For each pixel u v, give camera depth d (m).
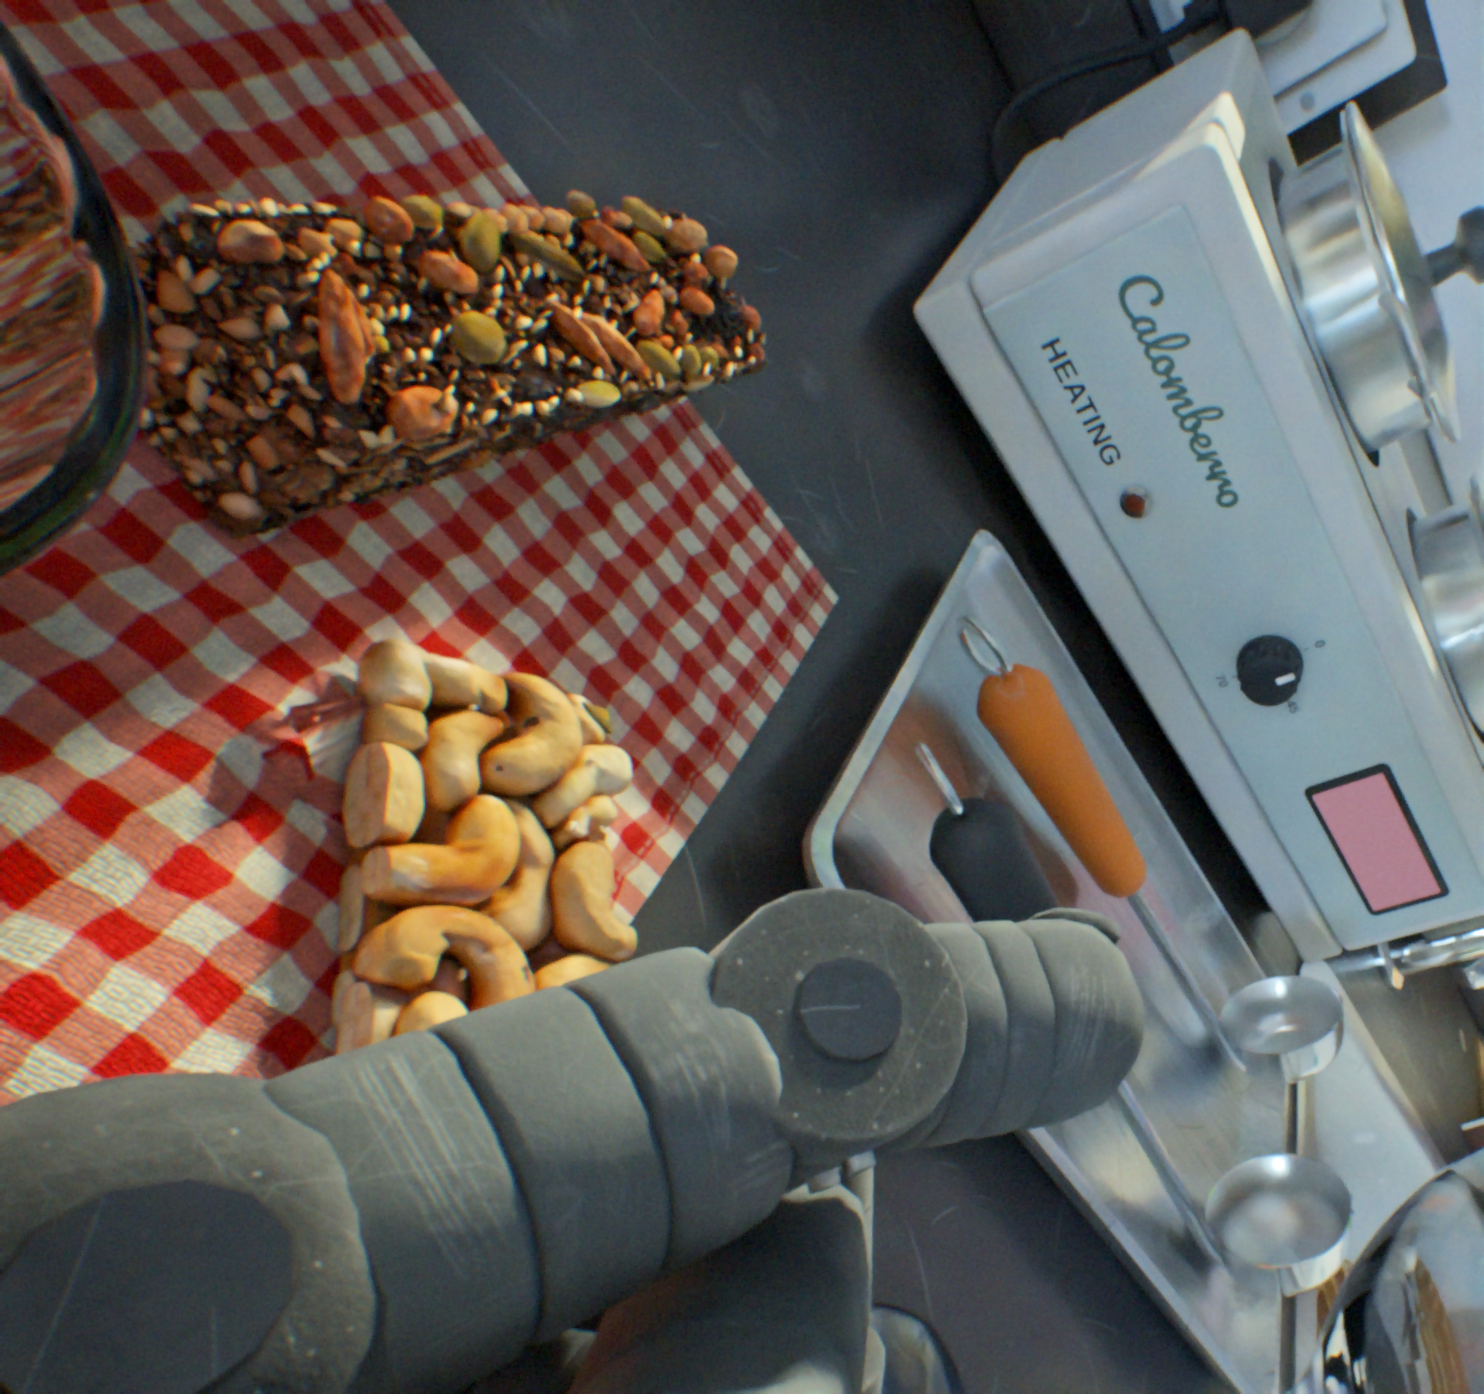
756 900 0.275
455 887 0.196
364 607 0.212
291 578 0.203
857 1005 0.099
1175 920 0.492
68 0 0.205
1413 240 0.458
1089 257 0.393
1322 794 0.522
